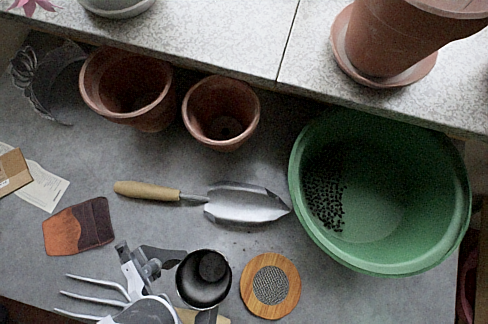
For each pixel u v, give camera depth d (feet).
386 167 1.588
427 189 1.421
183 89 1.727
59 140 1.620
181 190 1.548
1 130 1.631
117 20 1.189
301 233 1.492
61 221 1.485
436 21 0.711
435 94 1.112
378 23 0.842
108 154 1.600
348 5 1.137
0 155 1.586
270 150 1.623
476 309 1.795
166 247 1.461
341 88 1.113
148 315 0.765
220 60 1.141
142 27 1.181
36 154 1.593
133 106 1.664
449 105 1.099
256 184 1.564
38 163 1.579
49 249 1.444
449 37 0.763
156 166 1.585
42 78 1.639
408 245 1.306
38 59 1.583
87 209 1.487
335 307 1.393
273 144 1.634
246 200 1.522
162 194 1.455
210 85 1.394
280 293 1.382
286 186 1.564
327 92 1.107
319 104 1.713
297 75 1.127
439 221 1.289
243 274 1.400
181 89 1.727
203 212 1.467
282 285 1.392
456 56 1.165
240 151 1.618
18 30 2.032
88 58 1.303
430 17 0.707
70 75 1.743
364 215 1.509
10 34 2.136
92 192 1.537
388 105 1.095
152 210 1.514
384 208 1.521
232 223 1.457
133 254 0.932
